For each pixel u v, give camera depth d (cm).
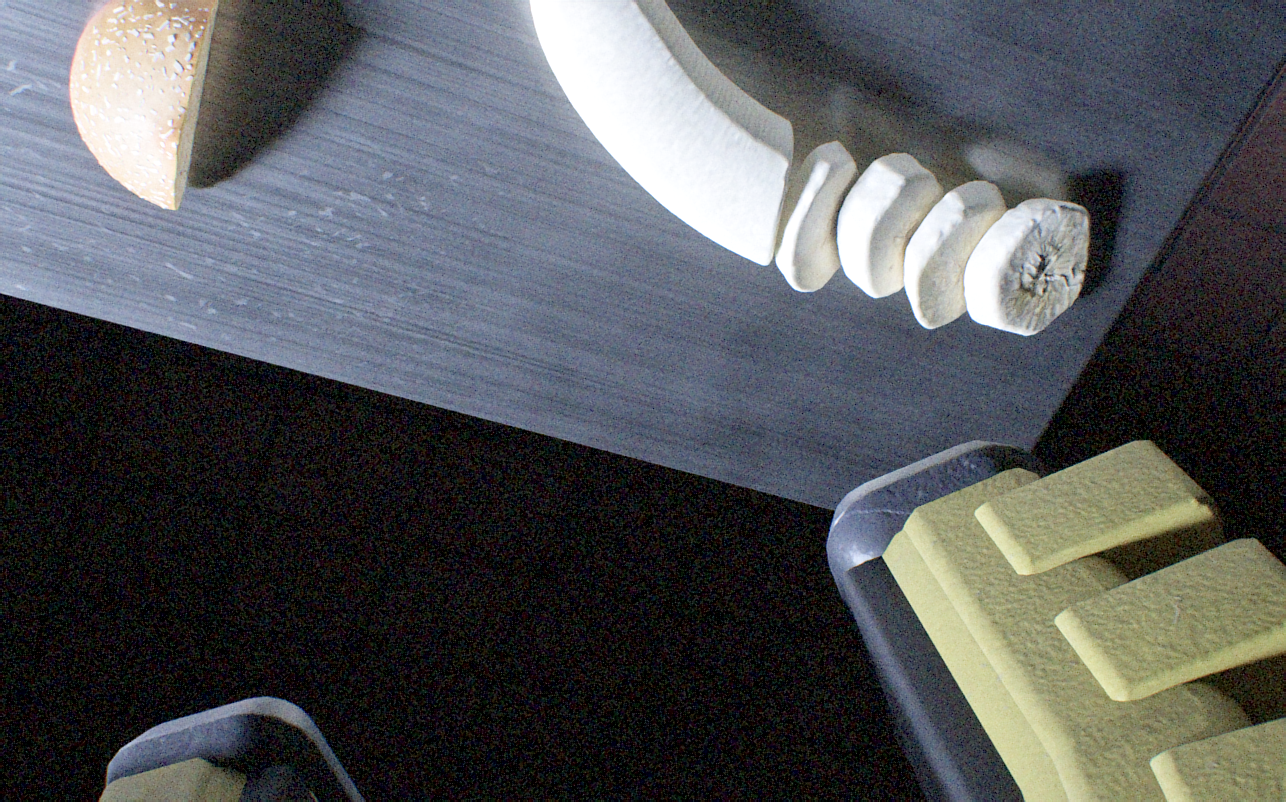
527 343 39.1
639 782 178.5
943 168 37.9
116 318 37.1
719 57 35.4
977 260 37.3
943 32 35.9
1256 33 37.1
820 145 35.3
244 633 157.2
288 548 151.9
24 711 158.8
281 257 36.7
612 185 36.9
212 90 34.2
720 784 180.7
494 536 154.8
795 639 169.0
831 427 42.0
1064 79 37.0
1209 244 147.0
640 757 176.1
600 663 166.9
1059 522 7.7
